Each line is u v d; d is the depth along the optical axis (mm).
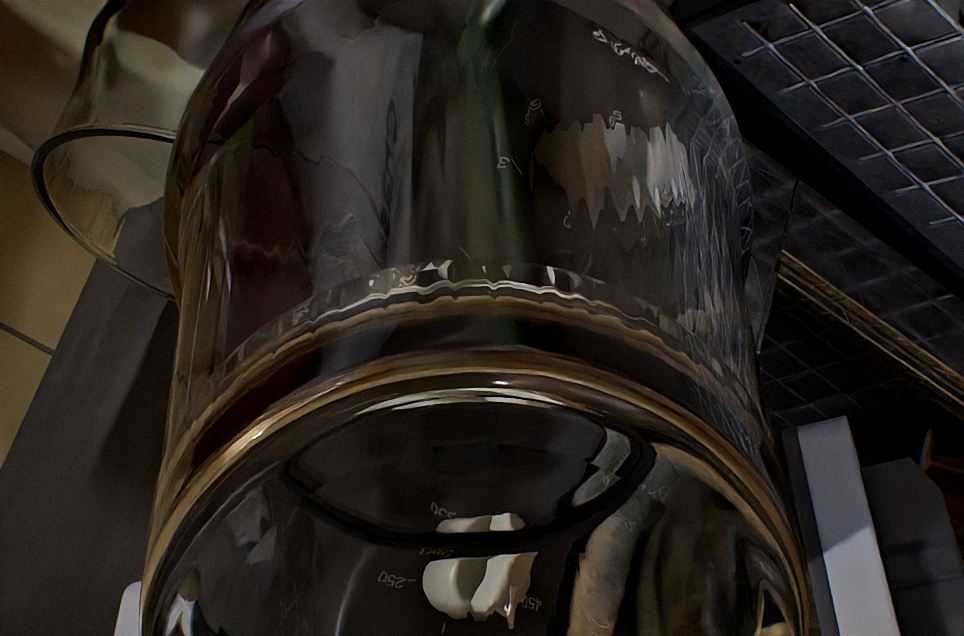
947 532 146
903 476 152
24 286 680
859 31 408
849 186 515
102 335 562
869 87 428
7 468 577
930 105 424
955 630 138
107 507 467
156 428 467
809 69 431
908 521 148
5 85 629
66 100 625
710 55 443
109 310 570
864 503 147
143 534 433
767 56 433
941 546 145
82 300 608
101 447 500
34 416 582
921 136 438
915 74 415
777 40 426
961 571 143
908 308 475
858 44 413
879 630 136
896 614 142
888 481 153
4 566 521
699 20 430
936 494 150
